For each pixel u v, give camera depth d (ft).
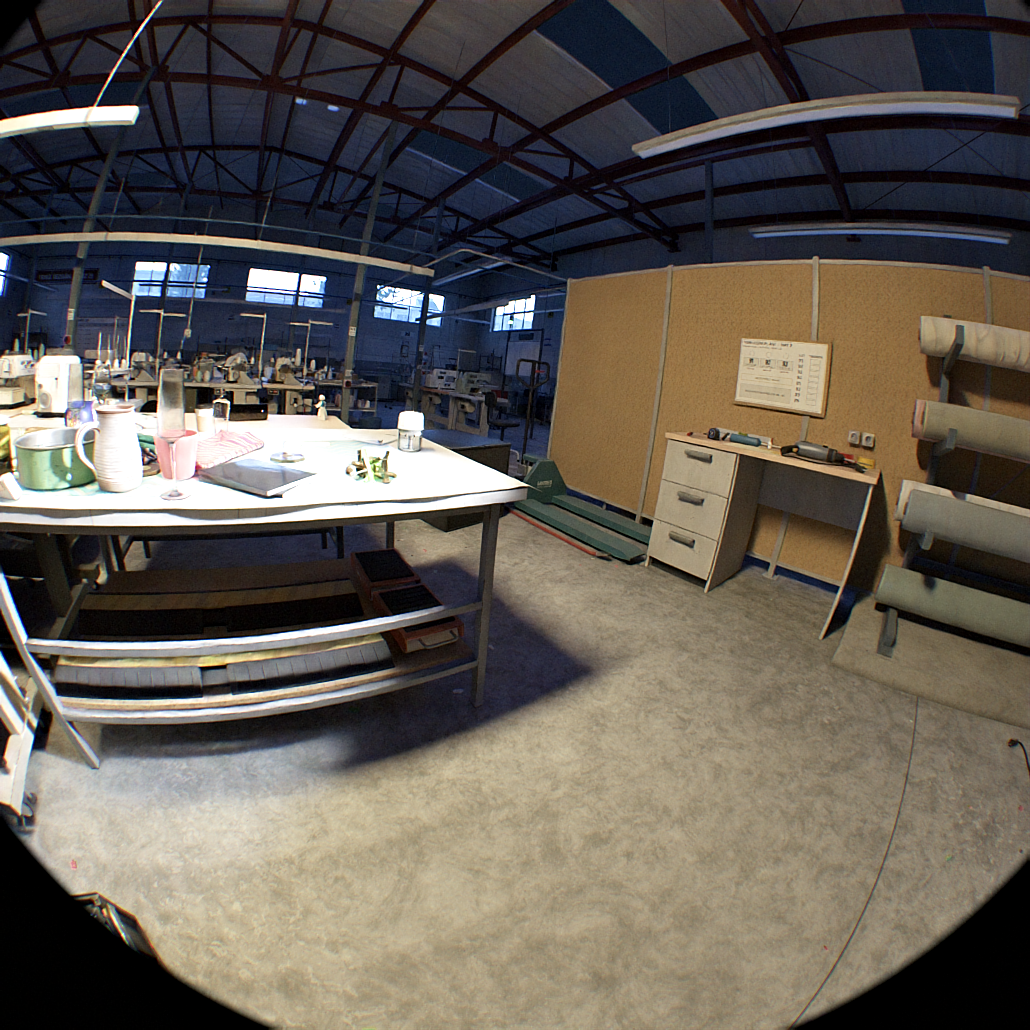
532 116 15.317
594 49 10.290
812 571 6.386
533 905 1.321
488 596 3.339
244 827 1.356
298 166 21.015
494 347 41.214
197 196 21.386
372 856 1.544
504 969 0.744
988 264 9.000
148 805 1.015
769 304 7.199
